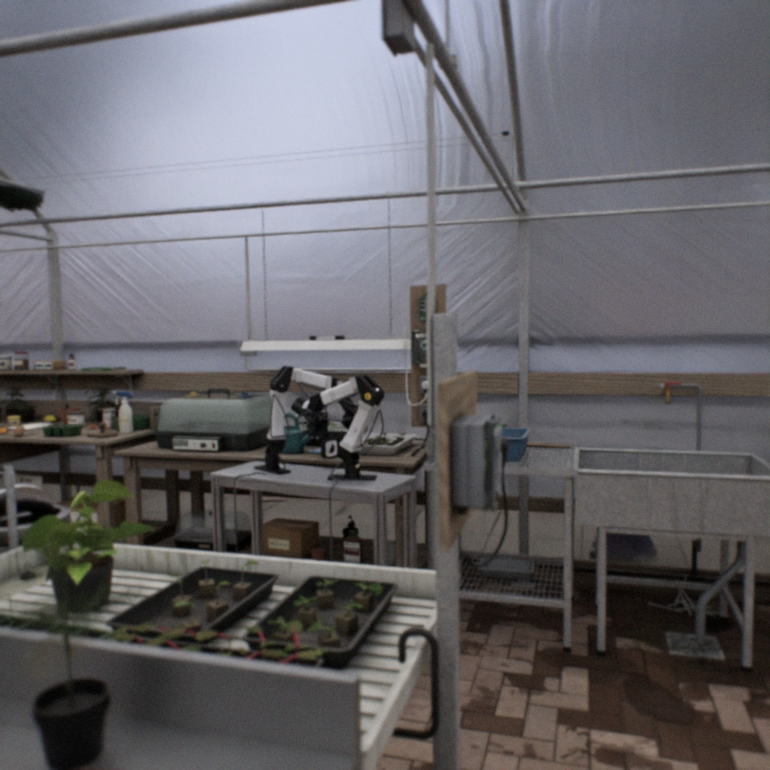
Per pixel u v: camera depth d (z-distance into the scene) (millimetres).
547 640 3074
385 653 1437
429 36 1425
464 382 1338
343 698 872
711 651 2943
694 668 2790
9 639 1018
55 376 4446
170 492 4154
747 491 2697
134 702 964
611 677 2733
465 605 3470
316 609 1589
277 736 904
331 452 3220
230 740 912
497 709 2520
